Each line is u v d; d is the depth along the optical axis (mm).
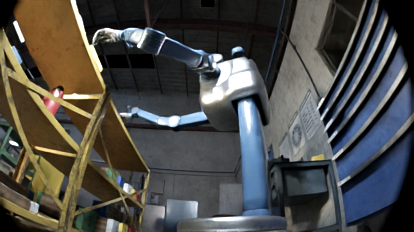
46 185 539
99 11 7200
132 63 9600
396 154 412
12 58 359
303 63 2259
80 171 800
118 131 1399
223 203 5210
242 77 1074
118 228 1206
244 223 594
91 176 1076
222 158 8476
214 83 1220
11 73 365
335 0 1352
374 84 566
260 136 913
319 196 1736
